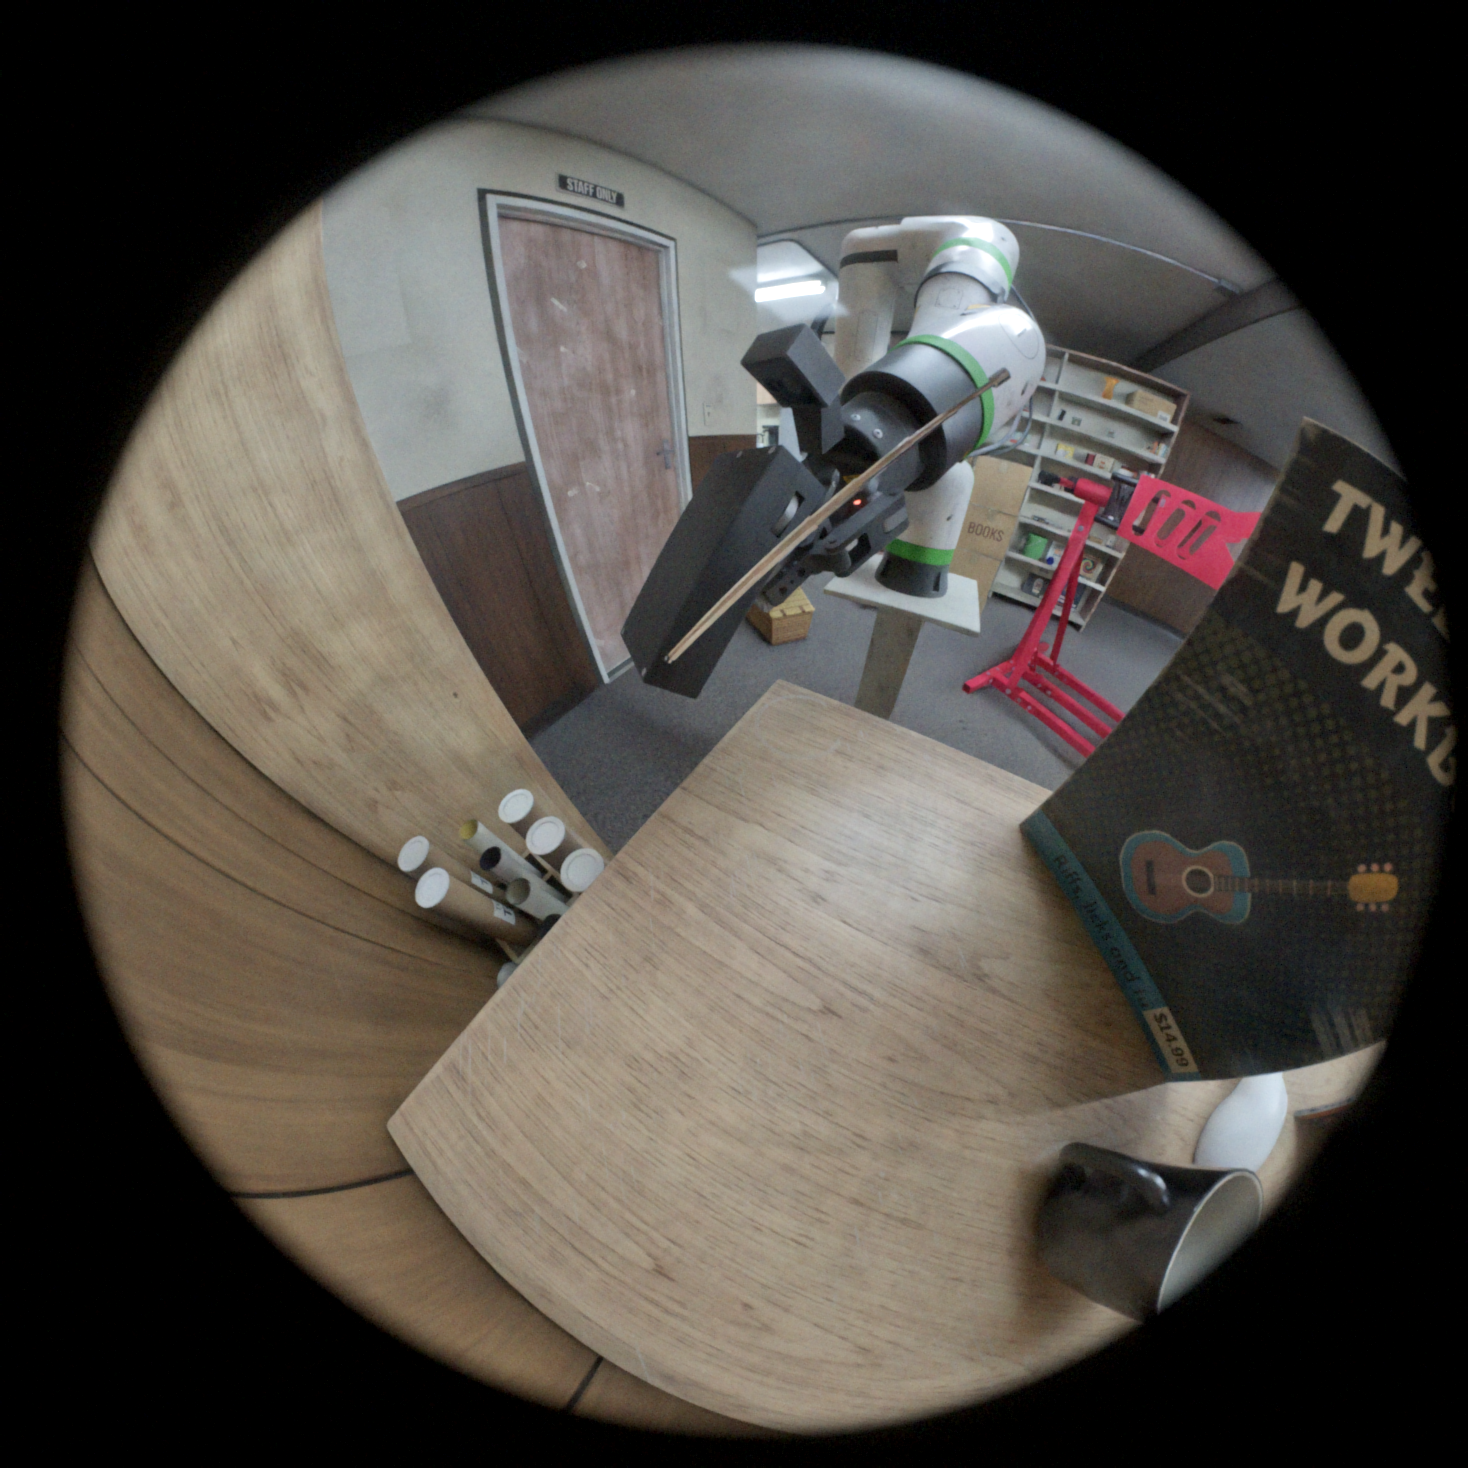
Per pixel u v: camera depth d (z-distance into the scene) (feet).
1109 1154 0.196
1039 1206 0.248
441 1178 0.262
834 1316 0.169
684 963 0.612
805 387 0.444
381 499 0.806
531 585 3.832
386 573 0.948
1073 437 5.326
